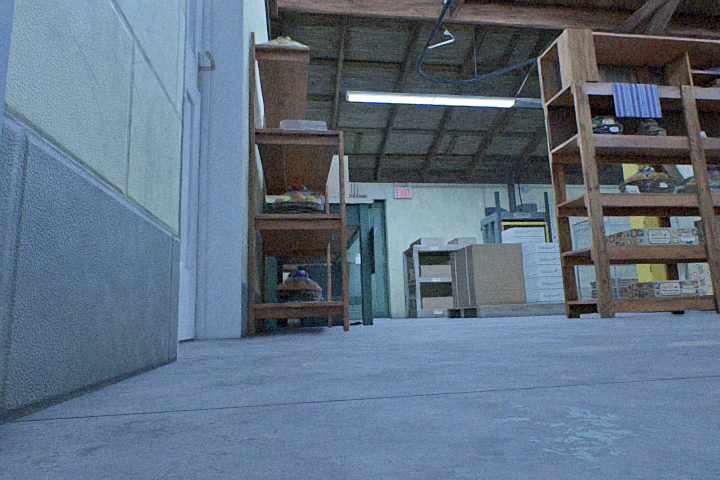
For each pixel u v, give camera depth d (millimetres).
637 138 2926
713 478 161
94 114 442
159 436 250
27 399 324
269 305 1936
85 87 423
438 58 6106
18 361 314
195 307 1641
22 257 320
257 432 251
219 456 208
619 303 2708
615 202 2821
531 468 178
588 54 2962
